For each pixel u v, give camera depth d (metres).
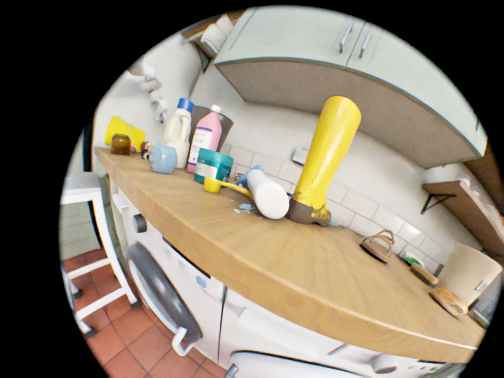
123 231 0.301
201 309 0.229
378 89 0.213
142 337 0.352
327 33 0.152
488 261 0.105
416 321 0.074
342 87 0.273
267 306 0.086
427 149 0.298
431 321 0.079
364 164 0.507
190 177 0.264
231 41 0.209
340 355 0.148
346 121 0.159
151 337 0.382
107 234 0.261
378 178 0.506
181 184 0.178
